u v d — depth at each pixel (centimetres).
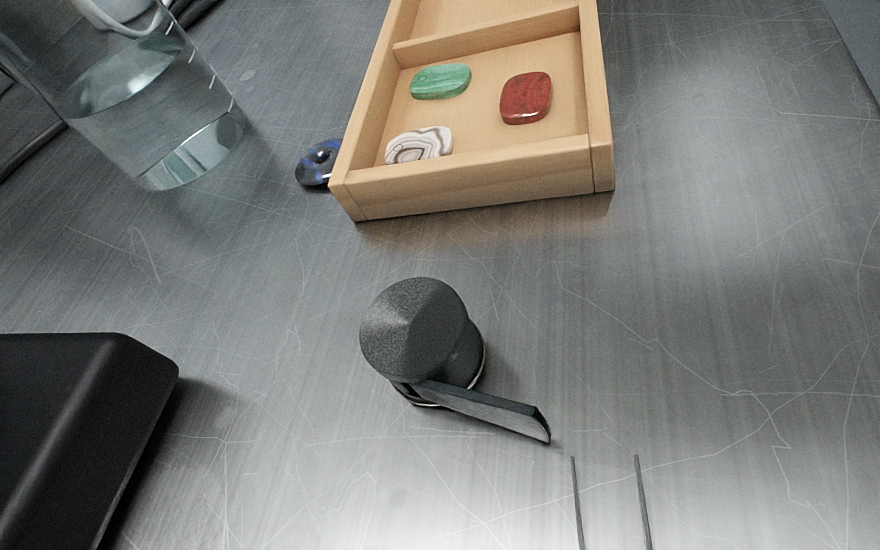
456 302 12.6
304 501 13.4
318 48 29.6
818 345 11.9
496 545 11.4
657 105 18.2
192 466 15.1
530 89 19.3
